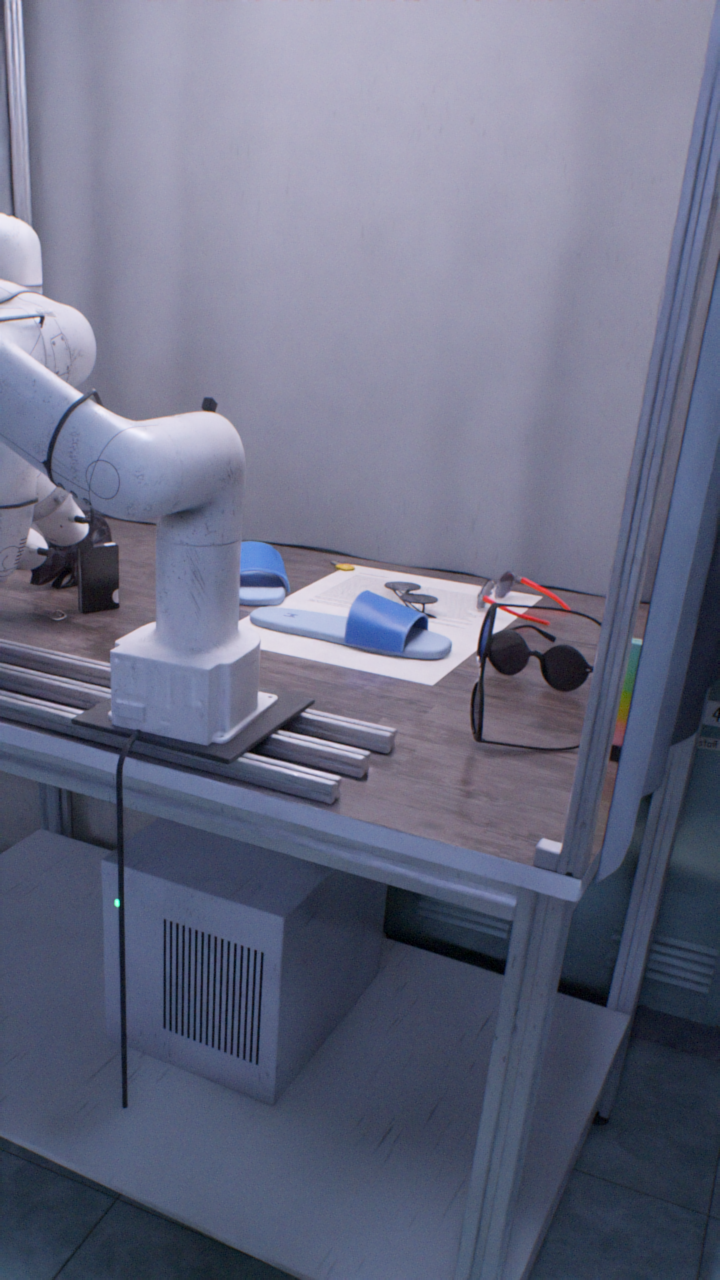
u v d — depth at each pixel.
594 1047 1.716
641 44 1.359
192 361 1.817
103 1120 1.557
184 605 1.059
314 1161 1.496
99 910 2.034
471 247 1.537
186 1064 1.644
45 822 2.293
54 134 1.782
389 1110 1.585
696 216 0.703
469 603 1.576
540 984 0.976
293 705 1.158
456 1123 1.565
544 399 1.559
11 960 1.891
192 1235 1.677
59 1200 1.733
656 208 1.412
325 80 1.555
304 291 1.681
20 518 1.203
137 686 1.071
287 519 1.838
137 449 0.931
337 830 1.010
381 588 1.634
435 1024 1.759
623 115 1.395
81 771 1.154
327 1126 1.555
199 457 0.974
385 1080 1.641
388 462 1.705
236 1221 1.403
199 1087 1.621
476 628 1.478
